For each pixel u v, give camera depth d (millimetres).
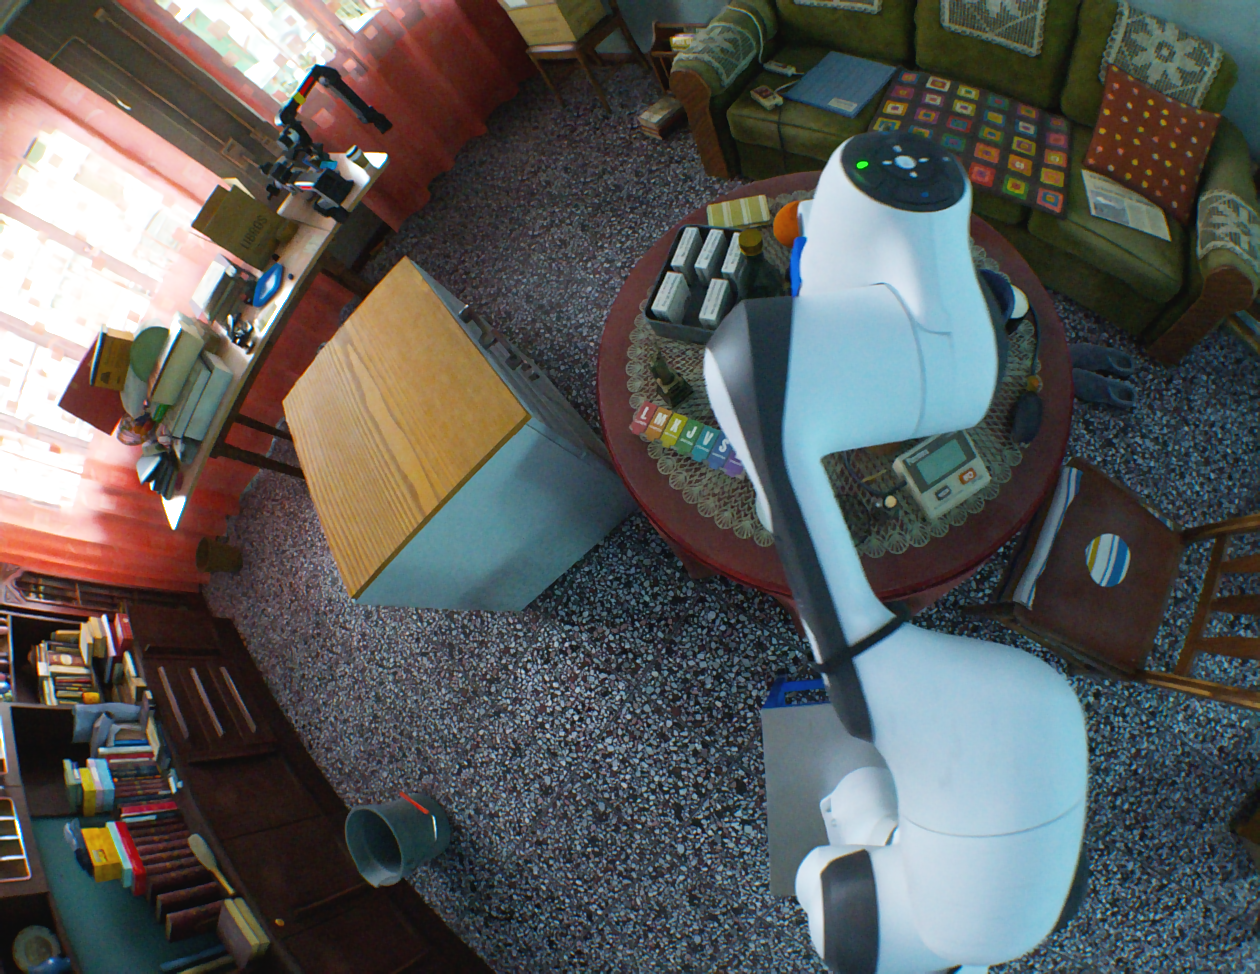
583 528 1554
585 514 1487
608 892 1409
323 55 1658
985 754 174
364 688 1972
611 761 1524
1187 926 576
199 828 1267
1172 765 829
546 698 1657
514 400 997
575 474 1274
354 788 1884
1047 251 1123
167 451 1779
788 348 239
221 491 2542
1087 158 902
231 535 2660
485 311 2188
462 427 1034
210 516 2570
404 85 2127
